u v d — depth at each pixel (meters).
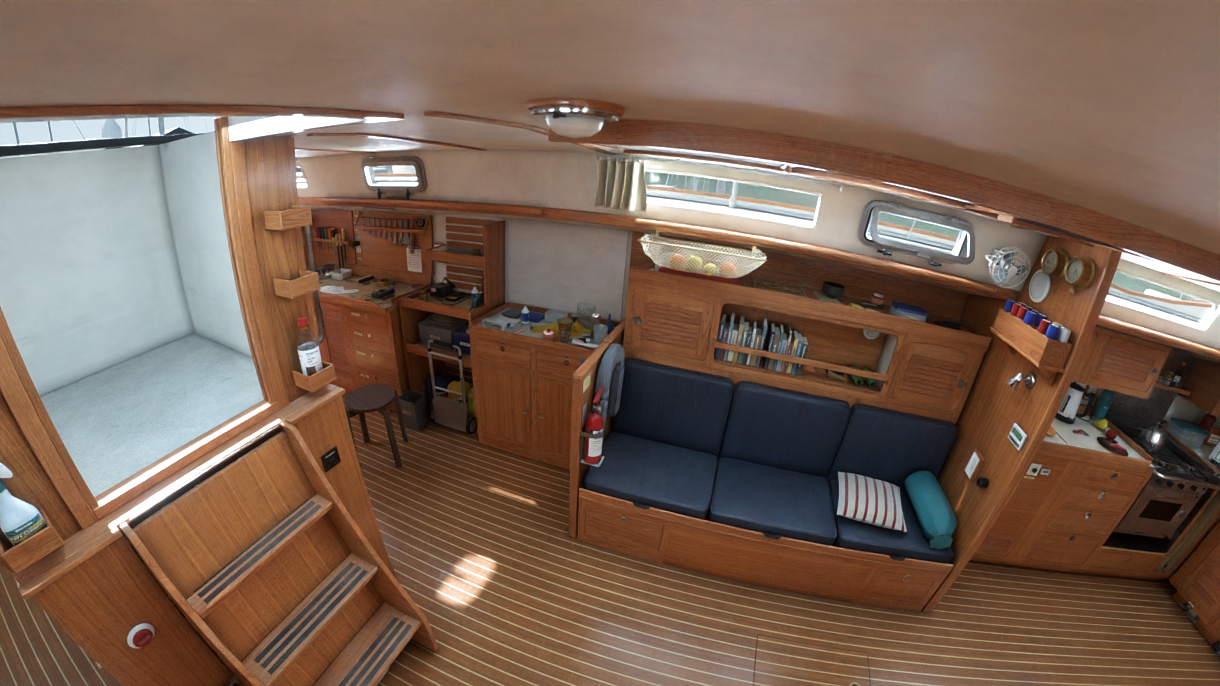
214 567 0.902
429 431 2.966
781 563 1.904
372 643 1.283
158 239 1.412
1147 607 1.528
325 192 2.507
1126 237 0.584
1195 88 0.103
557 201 2.090
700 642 1.700
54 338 1.037
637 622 1.786
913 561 1.691
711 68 0.340
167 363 1.376
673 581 2.016
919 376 1.962
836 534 1.809
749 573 1.983
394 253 3.122
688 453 2.334
